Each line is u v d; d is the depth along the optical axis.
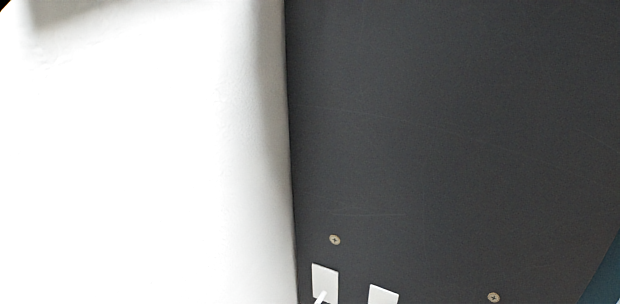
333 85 0.258
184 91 0.194
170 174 0.215
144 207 0.207
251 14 0.206
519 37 0.174
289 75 0.266
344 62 0.241
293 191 0.354
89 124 0.146
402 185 0.297
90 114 0.144
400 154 0.278
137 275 0.222
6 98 0.097
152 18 0.144
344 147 0.295
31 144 0.121
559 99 0.190
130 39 0.141
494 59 0.193
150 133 0.186
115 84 0.148
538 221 0.259
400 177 0.293
